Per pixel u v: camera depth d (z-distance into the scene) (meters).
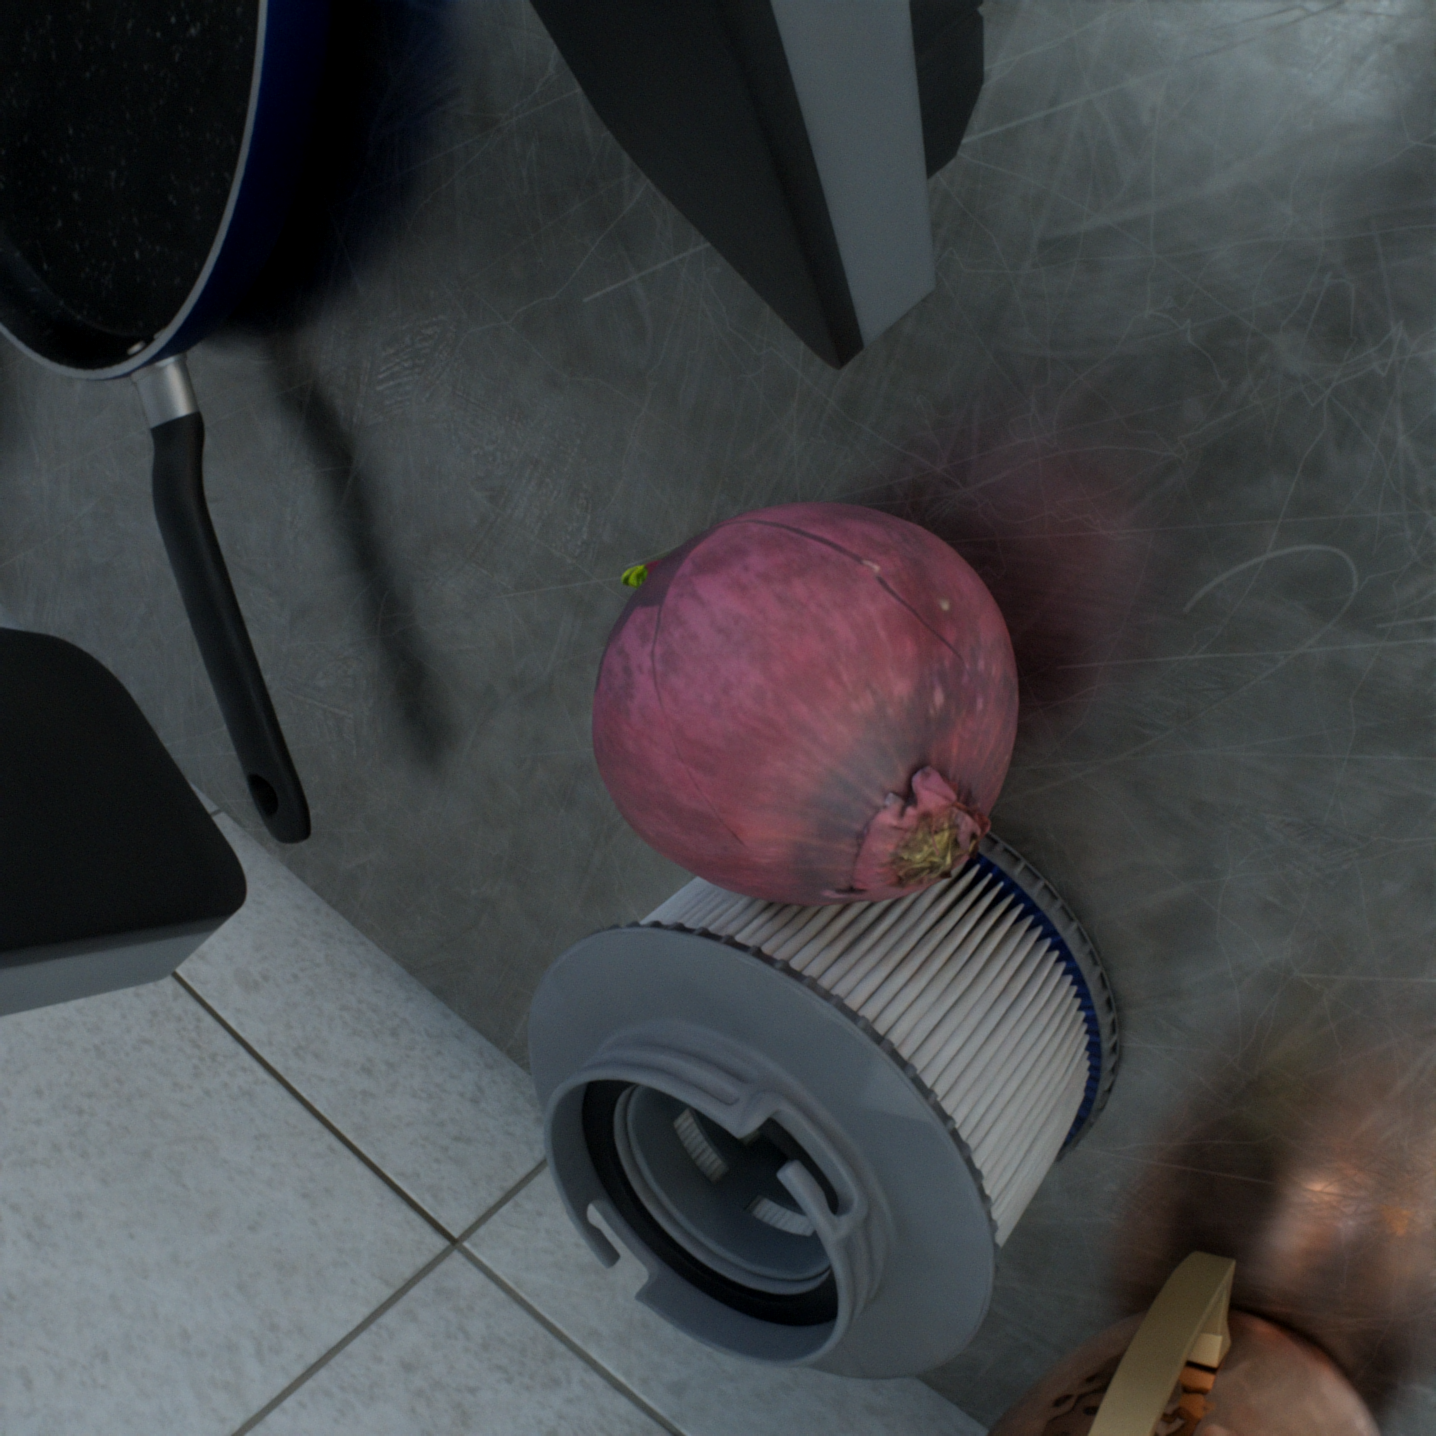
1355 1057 0.213
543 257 0.251
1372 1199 0.222
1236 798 0.209
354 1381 0.313
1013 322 0.199
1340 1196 0.226
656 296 0.239
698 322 0.235
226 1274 0.327
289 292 0.304
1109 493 0.201
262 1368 0.308
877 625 0.176
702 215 0.063
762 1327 0.228
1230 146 0.167
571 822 0.320
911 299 0.061
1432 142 0.151
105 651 0.451
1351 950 0.206
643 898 0.315
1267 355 0.177
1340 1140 0.221
